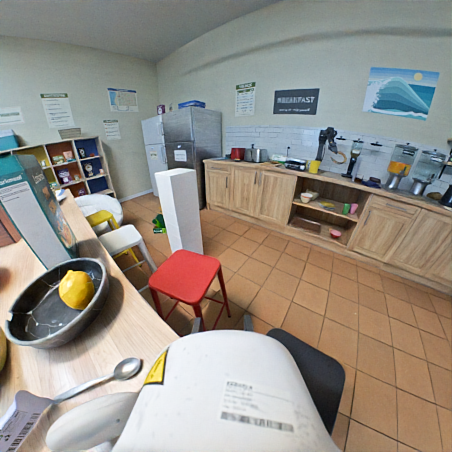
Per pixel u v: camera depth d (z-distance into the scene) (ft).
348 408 1.769
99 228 4.624
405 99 3.218
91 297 0.744
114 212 5.855
